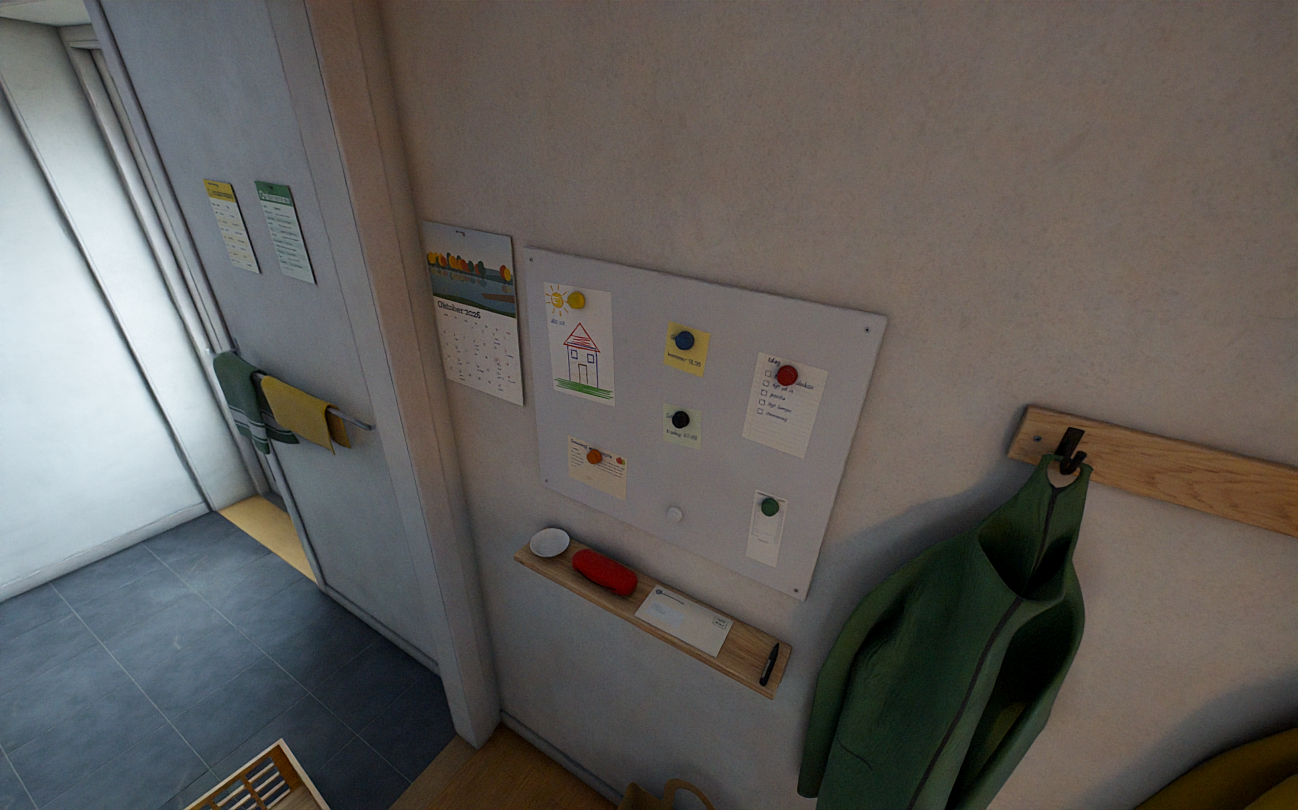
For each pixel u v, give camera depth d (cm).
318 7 71.5
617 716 134.5
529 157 76.5
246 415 150.2
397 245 92.0
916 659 68.7
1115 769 69.3
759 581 86.8
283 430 155.8
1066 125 46.0
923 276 56.7
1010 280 52.9
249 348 156.7
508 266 87.0
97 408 211.7
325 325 127.6
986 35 46.3
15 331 186.5
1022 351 54.9
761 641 91.0
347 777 157.0
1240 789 58.4
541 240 81.9
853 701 76.5
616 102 66.3
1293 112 39.4
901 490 68.4
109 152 192.6
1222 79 40.5
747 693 102.9
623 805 132.4
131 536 233.0
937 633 66.0
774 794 112.7
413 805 151.8
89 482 215.9
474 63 74.6
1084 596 62.1
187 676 181.3
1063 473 53.0
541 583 126.1
